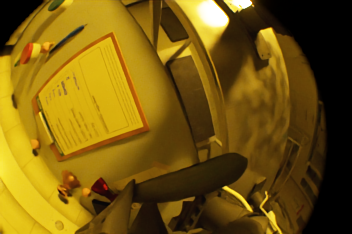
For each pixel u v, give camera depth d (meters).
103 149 0.254
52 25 0.085
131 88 0.190
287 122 0.168
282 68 0.098
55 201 0.273
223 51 0.127
